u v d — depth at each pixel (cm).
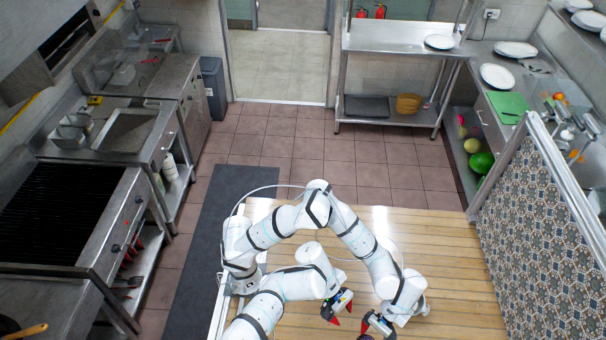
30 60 172.3
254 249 134.7
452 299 174.2
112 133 235.5
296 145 357.0
